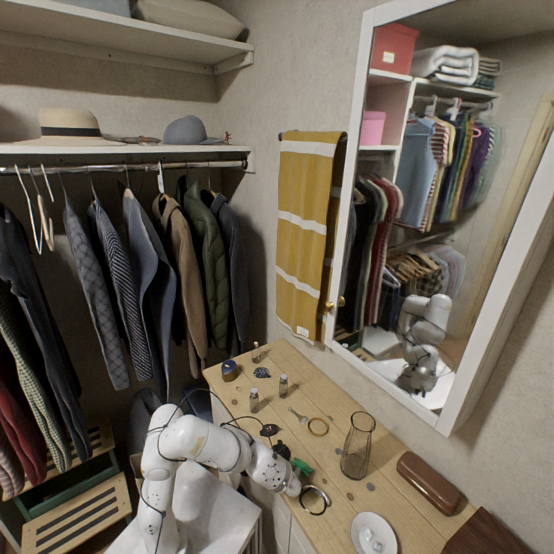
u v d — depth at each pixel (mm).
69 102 1153
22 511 1287
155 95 1301
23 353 1040
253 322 1708
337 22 807
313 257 984
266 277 1461
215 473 1732
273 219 1291
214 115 1472
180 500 971
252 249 1512
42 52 1067
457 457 817
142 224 1010
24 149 869
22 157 1122
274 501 954
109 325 1023
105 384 1685
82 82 1153
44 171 945
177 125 1196
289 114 1049
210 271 1161
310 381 1199
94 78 1168
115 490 1433
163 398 1325
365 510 789
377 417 1042
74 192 1268
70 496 1397
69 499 1400
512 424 680
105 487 1444
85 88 1164
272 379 1205
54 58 1088
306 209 950
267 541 1122
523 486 694
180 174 1487
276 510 957
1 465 1023
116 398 1759
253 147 1268
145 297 1259
